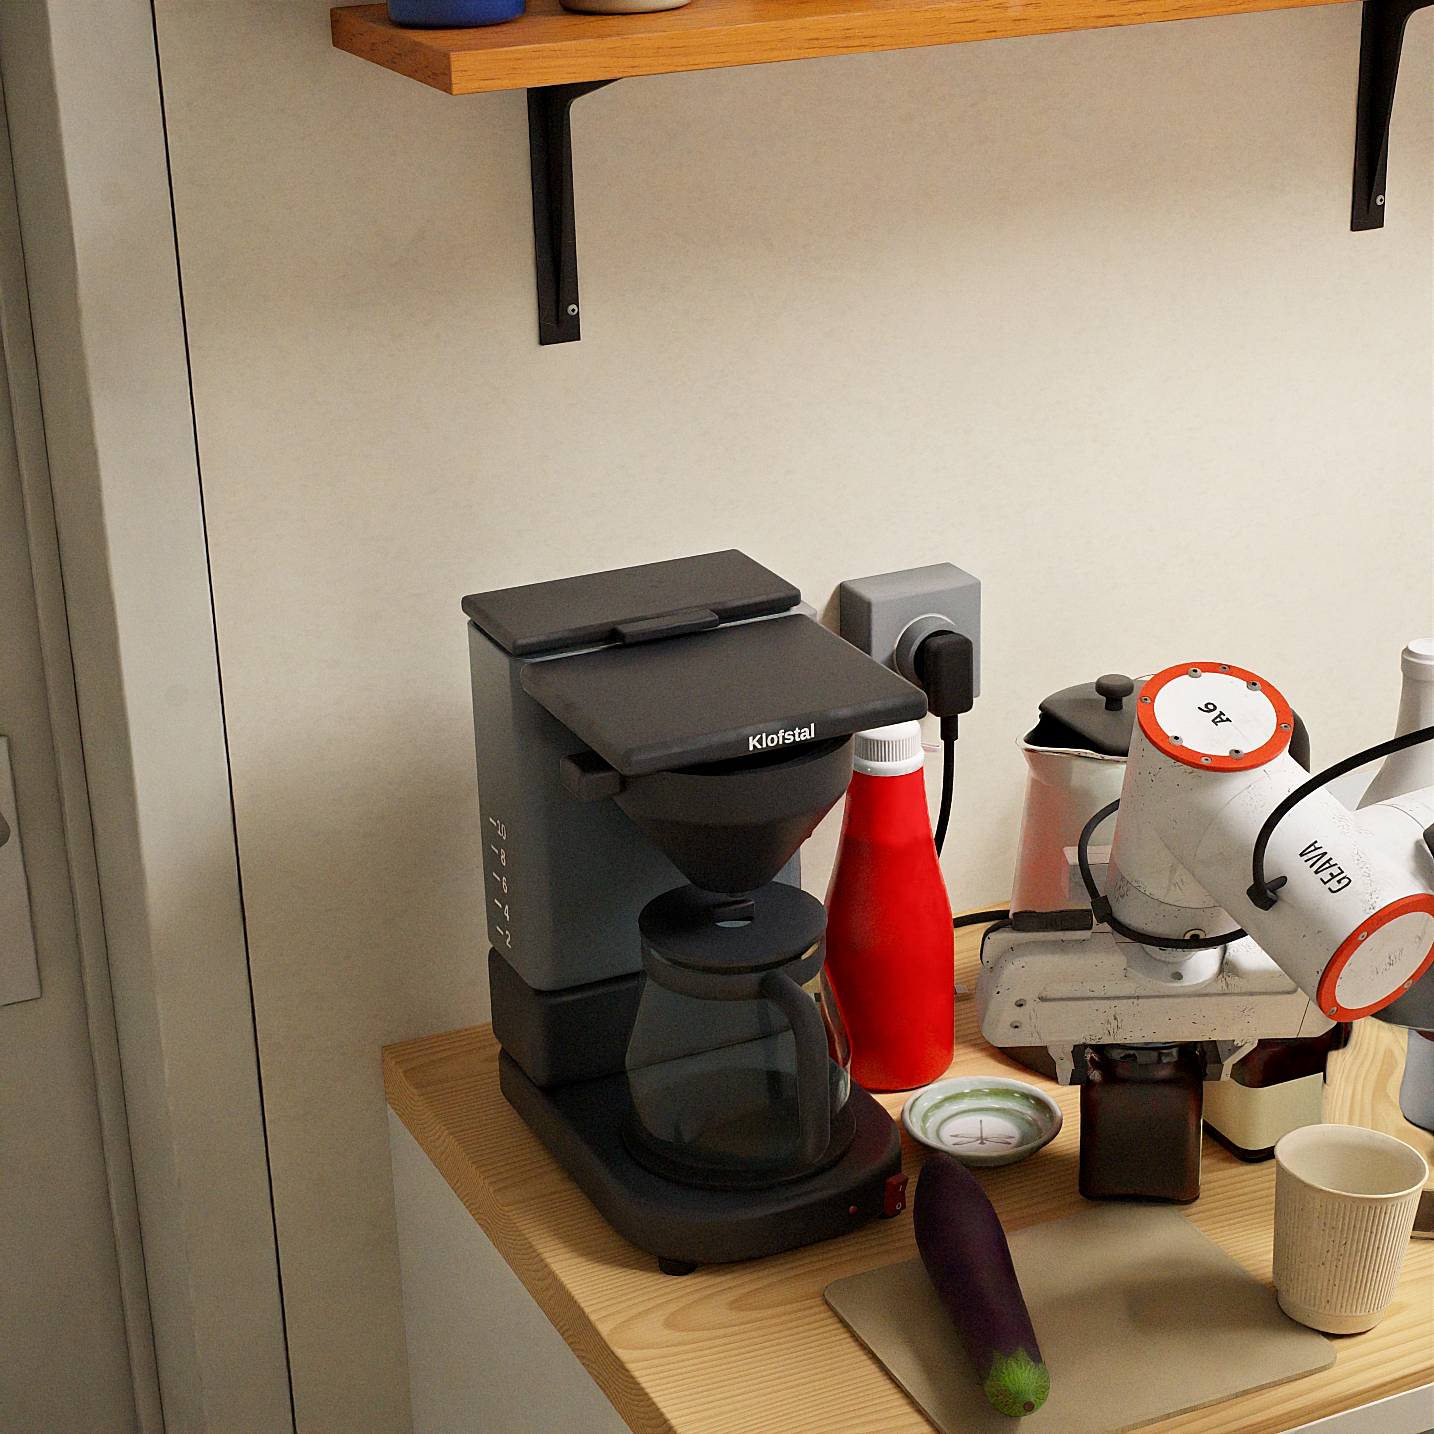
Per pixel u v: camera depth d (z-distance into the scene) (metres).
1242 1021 1.616
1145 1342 1.544
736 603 1.673
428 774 1.840
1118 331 1.949
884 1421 1.492
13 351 1.782
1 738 1.873
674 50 1.534
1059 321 1.927
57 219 1.656
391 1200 1.932
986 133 1.858
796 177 1.811
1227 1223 1.659
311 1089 1.879
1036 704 2.022
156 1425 2.078
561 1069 1.733
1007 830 2.048
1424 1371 1.524
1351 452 2.066
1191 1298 1.581
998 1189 1.701
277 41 1.646
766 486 1.874
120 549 1.705
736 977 1.596
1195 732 1.465
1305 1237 1.529
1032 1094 1.763
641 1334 1.572
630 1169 1.652
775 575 1.711
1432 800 1.459
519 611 1.665
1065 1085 1.658
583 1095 1.734
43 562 1.834
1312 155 1.969
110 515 1.696
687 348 1.818
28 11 1.625
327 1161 1.902
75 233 1.633
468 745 1.845
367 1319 1.955
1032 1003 1.593
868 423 1.891
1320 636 2.110
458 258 1.735
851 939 1.778
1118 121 1.896
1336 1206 1.511
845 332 1.862
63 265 1.664
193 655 1.746
